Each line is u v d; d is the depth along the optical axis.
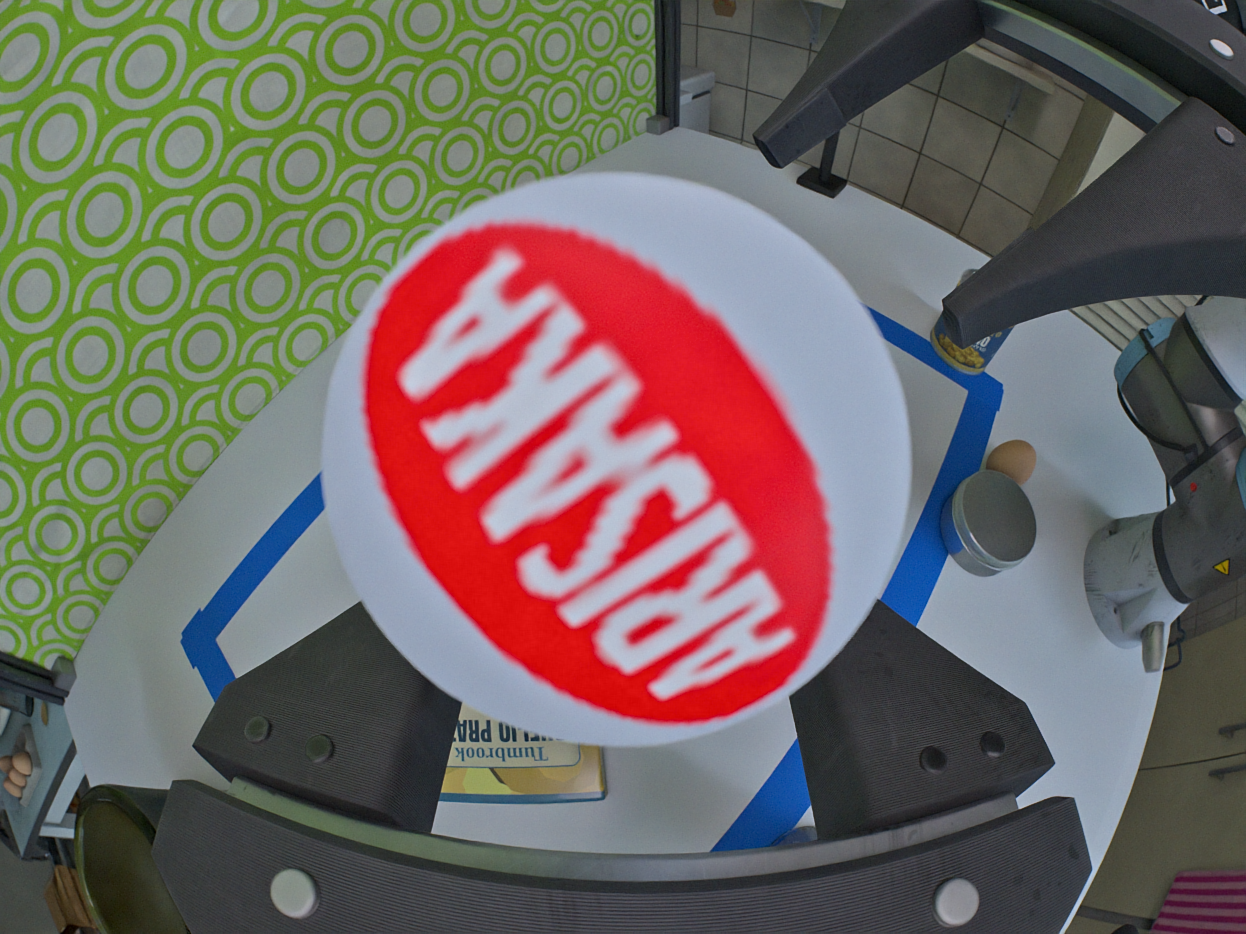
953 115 0.743
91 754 0.250
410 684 0.062
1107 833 0.199
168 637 0.326
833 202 0.586
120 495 0.327
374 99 0.354
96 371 0.260
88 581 0.310
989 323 0.063
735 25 0.893
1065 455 0.380
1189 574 0.201
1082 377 0.430
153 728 0.279
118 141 0.178
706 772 0.282
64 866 0.405
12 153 0.095
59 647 0.280
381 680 0.062
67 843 0.495
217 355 0.374
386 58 0.331
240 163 0.288
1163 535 0.234
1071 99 0.509
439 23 0.342
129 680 0.299
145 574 0.358
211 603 0.344
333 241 0.422
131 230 0.233
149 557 0.367
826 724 0.062
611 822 0.268
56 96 0.103
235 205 0.309
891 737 0.054
